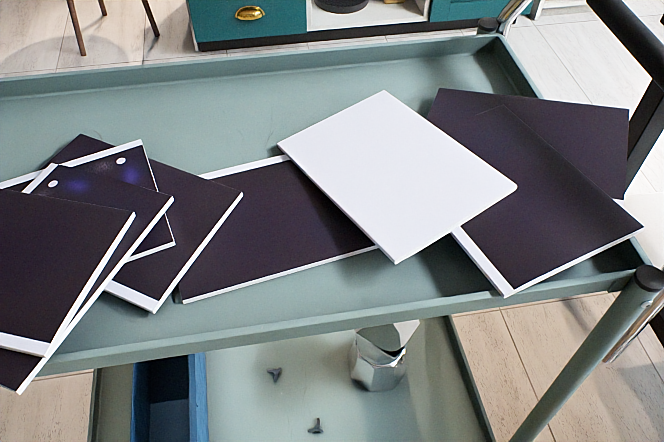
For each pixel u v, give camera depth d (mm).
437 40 742
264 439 990
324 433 998
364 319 491
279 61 724
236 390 1046
